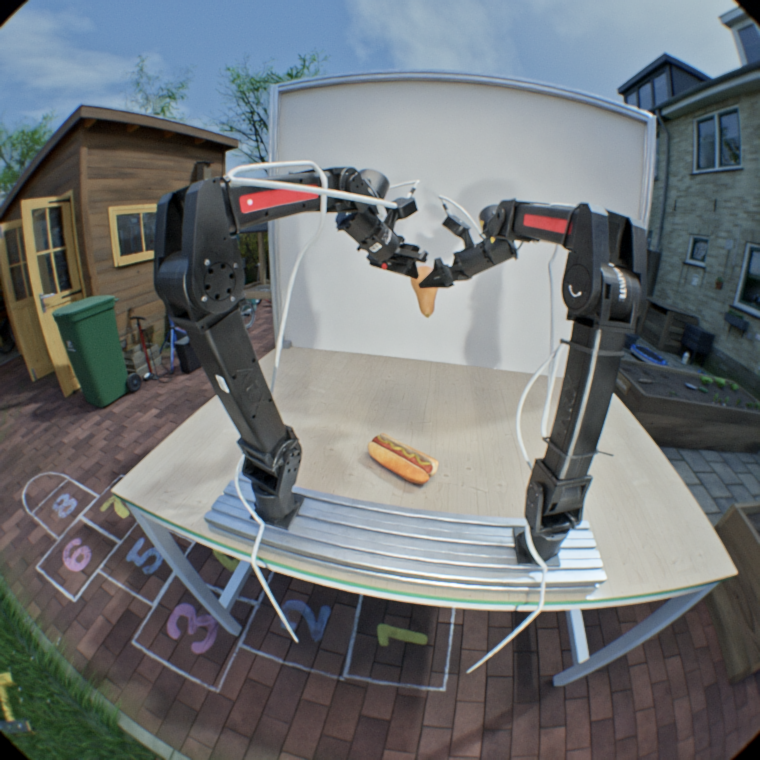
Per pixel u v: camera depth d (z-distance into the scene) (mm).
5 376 2494
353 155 845
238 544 431
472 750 525
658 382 2024
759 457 1604
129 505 502
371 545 414
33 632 507
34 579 739
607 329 265
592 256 247
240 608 980
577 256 270
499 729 585
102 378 2059
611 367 285
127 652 671
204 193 198
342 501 488
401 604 1065
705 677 450
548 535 347
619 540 425
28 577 729
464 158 791
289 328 1166
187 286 222
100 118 1530
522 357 1041
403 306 1048
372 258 553
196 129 2744
